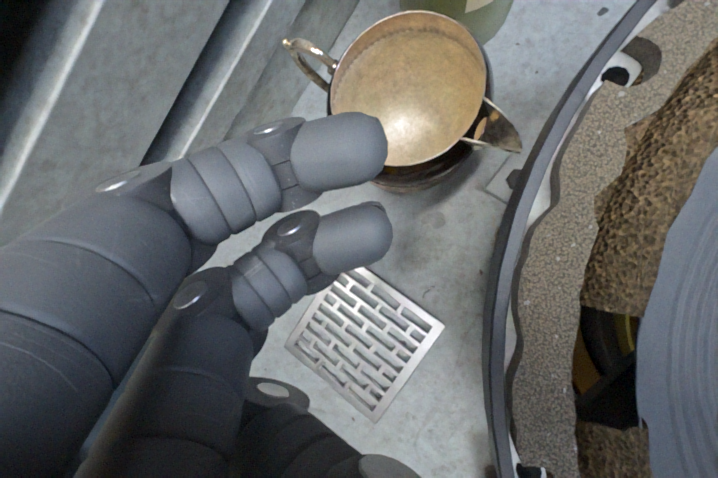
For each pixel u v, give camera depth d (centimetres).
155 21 12.5
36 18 11.6
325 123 7.1
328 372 23.5
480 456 20.8
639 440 7.3
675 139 7.2
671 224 7.4
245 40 16.6
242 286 7.4
